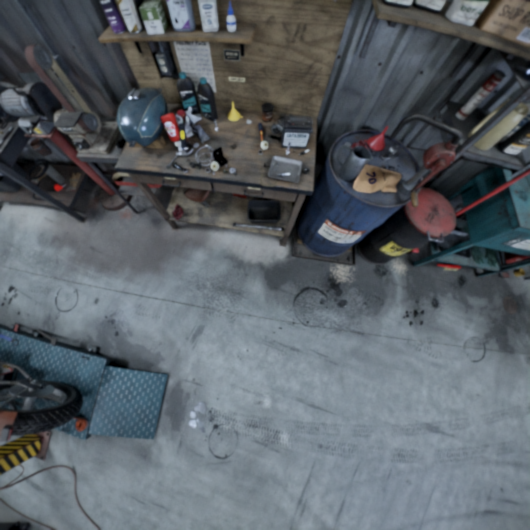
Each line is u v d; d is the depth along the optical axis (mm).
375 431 1476
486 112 957
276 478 1396
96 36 987
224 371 1629
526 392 1501
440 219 1238
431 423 1476
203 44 957
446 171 1387
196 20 862
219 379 1611
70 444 1456
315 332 1711
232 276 1865
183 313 1771
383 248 1611
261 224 1775
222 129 1220
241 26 841
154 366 1643
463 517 1246
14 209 2128
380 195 1083
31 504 1302
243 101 1225
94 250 1959
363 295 1799
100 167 2136
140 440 1477
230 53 982
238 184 1130
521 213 1005
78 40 998
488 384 1542
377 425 1489
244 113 1261
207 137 1196
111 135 1313
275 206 1804
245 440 1478
